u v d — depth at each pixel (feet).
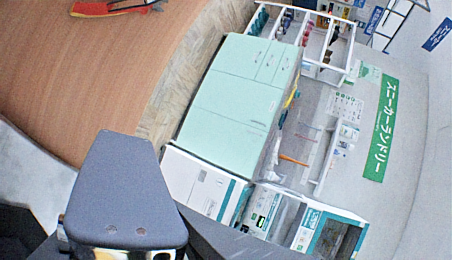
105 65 0.572
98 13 0.407
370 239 4.995
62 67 0.365
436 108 5.193
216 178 4.036
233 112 4.748
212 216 3.831
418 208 4.623
